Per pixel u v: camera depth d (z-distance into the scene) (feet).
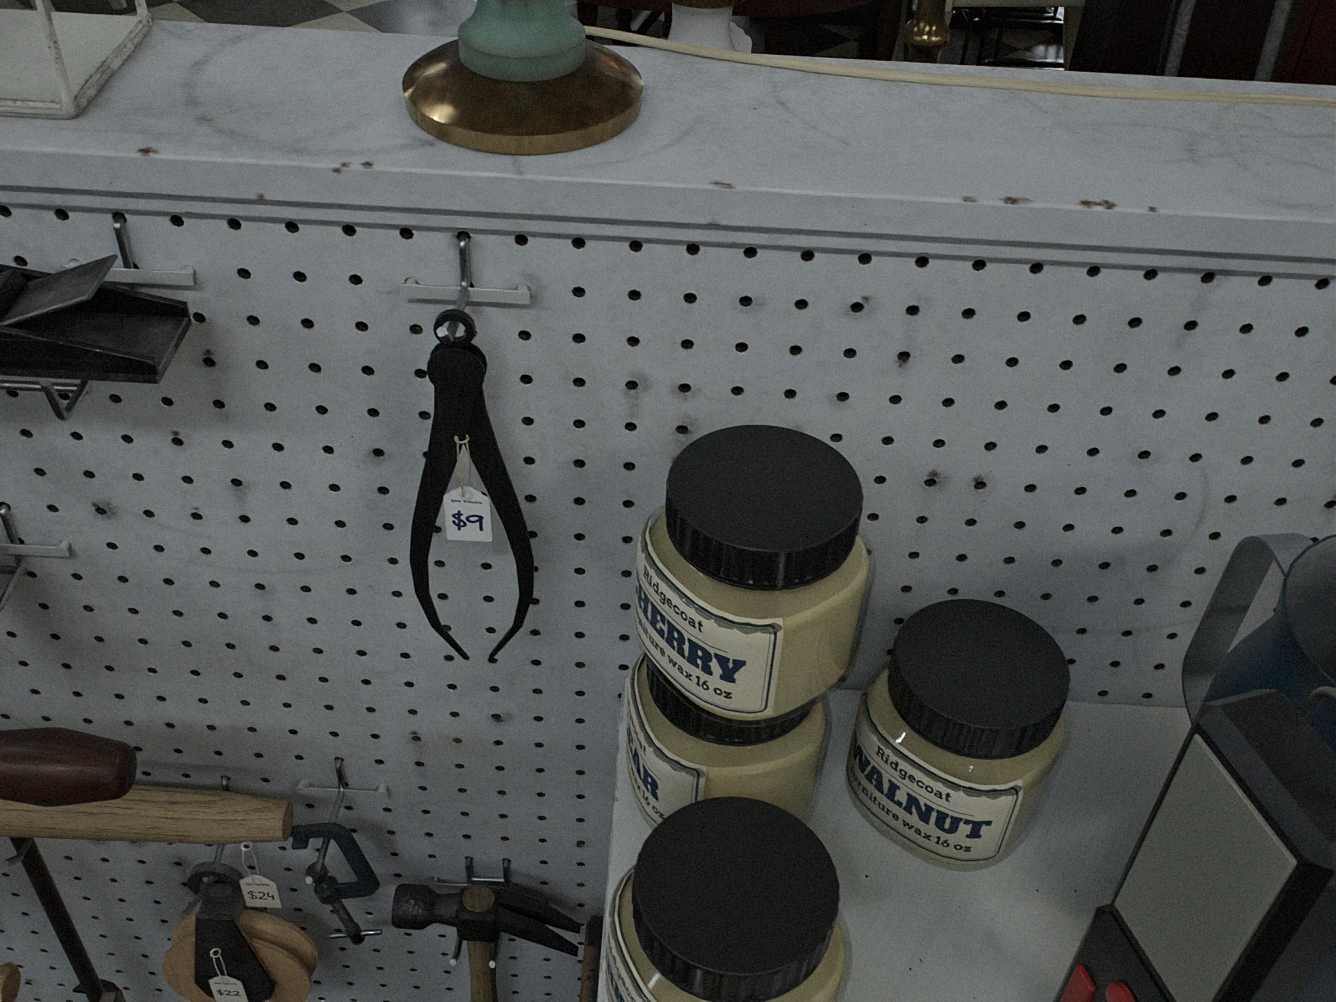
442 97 1.878
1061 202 1.830
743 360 2.059
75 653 2.562
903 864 2.237
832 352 2.043
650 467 2.207
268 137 1.873
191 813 2.590
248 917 2.909
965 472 2.192
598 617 2.448
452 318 1.877
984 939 2.138
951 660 2.124
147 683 2.614
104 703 2.659
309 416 2.160
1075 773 2.396
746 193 1.827
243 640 2.522
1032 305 1.976
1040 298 1.968
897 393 2.090
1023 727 2.031
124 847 2.991
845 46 11.009
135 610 2.496
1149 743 2.455
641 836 2.256
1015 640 2.163
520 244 1.944
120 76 1.998
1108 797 2.359
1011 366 2.055
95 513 2.318
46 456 2.235
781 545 1.804
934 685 2.083
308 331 2.050
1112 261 1.900
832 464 1.938
